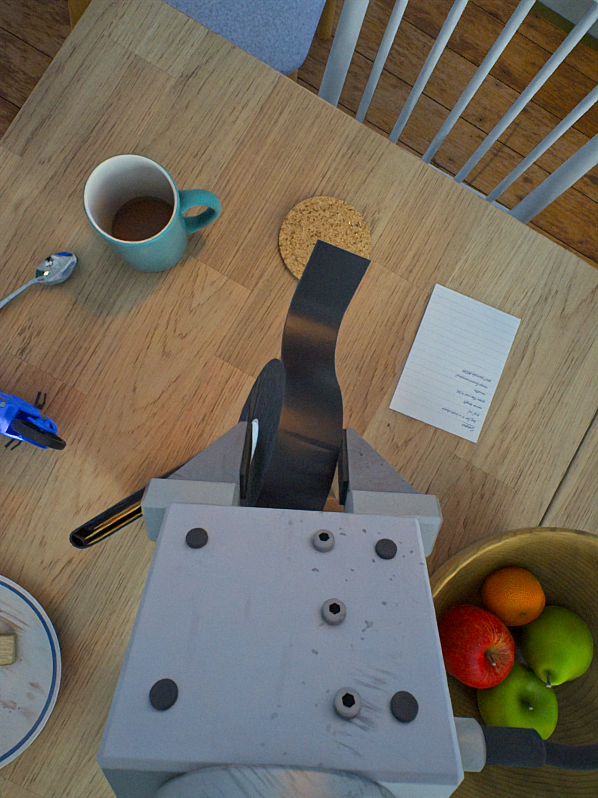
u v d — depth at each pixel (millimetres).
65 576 530
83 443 538
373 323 575
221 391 554
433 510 172
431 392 577
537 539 509
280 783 99
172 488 172
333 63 762
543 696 504
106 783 526
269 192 569
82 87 554
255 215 566
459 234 589
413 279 581
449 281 586
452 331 582
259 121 571
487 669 496
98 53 557
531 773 516
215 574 139
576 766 127
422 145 1380
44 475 533
